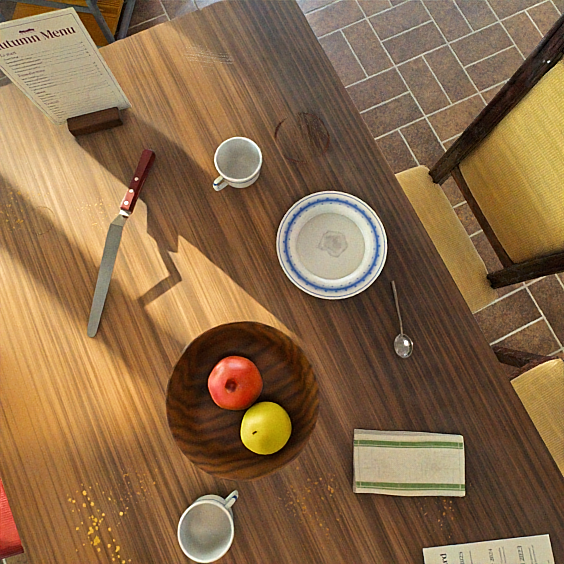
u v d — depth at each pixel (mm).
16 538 866
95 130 728
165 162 724
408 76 1618
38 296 677
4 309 673
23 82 611
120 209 707
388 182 721
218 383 567
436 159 1552
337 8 1675
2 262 688
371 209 689
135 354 661
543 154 729
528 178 774
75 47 576
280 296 681
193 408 620
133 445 635
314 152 730
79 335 666
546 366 955
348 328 672
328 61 766
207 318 673
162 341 665
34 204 708
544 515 621
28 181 715
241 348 642
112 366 657
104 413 643
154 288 682
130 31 1646
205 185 717
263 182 719
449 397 653
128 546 608
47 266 687
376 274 668
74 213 705
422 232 704
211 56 766
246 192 715
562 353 1419
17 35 534
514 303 1450
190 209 708
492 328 1433
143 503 619
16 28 524
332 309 678
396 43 1646
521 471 633
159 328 669
